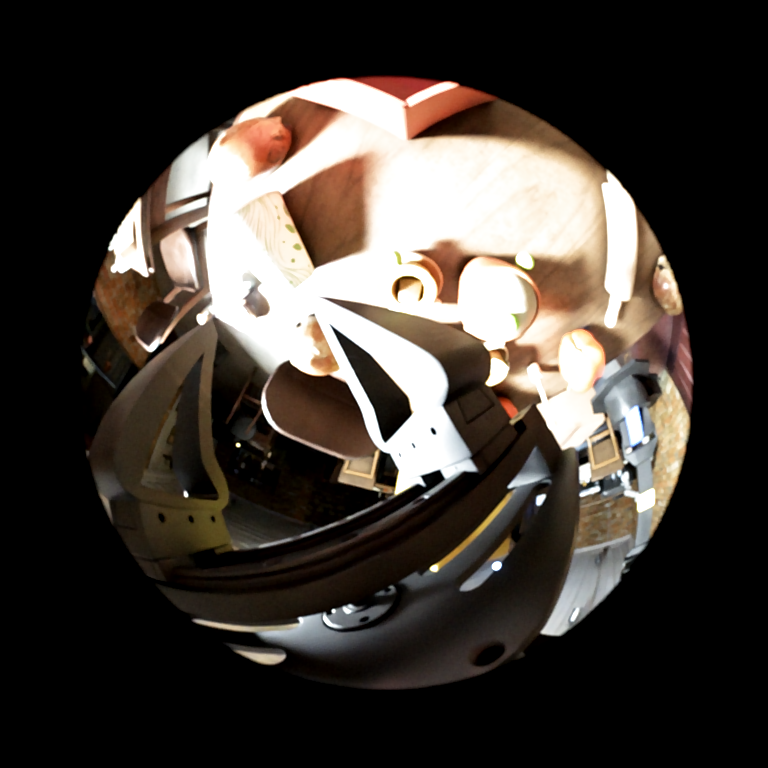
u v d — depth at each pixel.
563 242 0.089
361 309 0.057
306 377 0.553
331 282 0.201
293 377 0.527
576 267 0.100
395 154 0.073
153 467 1.297
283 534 3.179
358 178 0.098
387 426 0.070
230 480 4.272
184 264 0.376
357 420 0.589
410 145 0.063
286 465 5.653
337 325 0.066
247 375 2.100
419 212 0.121
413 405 0.392
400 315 0.053
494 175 0.068
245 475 4.632
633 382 0.128
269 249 0.118
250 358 1.742
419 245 0.150
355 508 6.106
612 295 0.082
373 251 0.163
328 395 0.580
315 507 5.449
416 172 0.087
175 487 1.738
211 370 0.054
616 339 0.126
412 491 0.051
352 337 0.059
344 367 0.074
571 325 0.157
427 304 0.169
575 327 0.156
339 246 0.162
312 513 5.262
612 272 0.063
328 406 0.567
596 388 0.998
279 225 0.109
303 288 0.212
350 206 0.124
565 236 0.082
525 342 0.206
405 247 0.154
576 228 0.067
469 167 0.070
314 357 0.236
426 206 0.115
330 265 0.182
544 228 0.089
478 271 0.108
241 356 1.750
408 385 0.339
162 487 1.278
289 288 0.159
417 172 0.087
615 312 0.088
